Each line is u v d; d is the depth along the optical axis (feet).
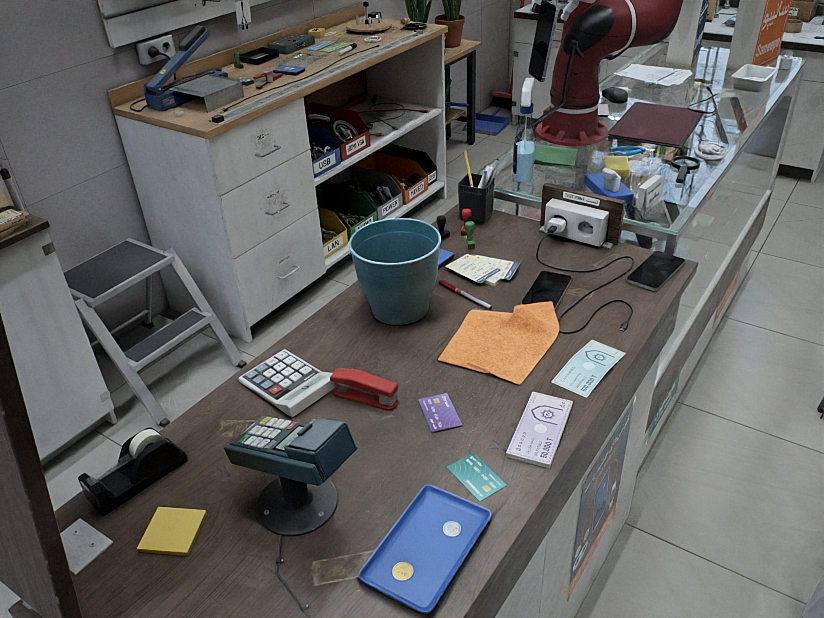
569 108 6.652
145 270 8.465
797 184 12.833
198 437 4.030
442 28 11.110
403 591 3.178
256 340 9.678
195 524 3.505
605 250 5.510
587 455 4.471
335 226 11.017
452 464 3.789
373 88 12.551
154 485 3.754
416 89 12.053
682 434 7.960
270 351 4.644
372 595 3.183
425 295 4.693
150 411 8.294
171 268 9.801
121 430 8.354
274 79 9.254
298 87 8.998
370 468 3.792
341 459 3.222
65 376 7.625
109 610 3.173
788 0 8.250
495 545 3.371
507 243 5.654
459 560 3.288
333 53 10.195
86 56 8.246
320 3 11.113
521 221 5.939
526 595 4.505
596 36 6.086
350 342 4.690
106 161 8.854
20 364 7.150
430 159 12.615
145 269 8.484
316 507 3.572
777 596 6.325
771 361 8.911
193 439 4.019
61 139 8.291
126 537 3.490
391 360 4.522
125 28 8.433
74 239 8.806
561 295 4.985
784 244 11.176
